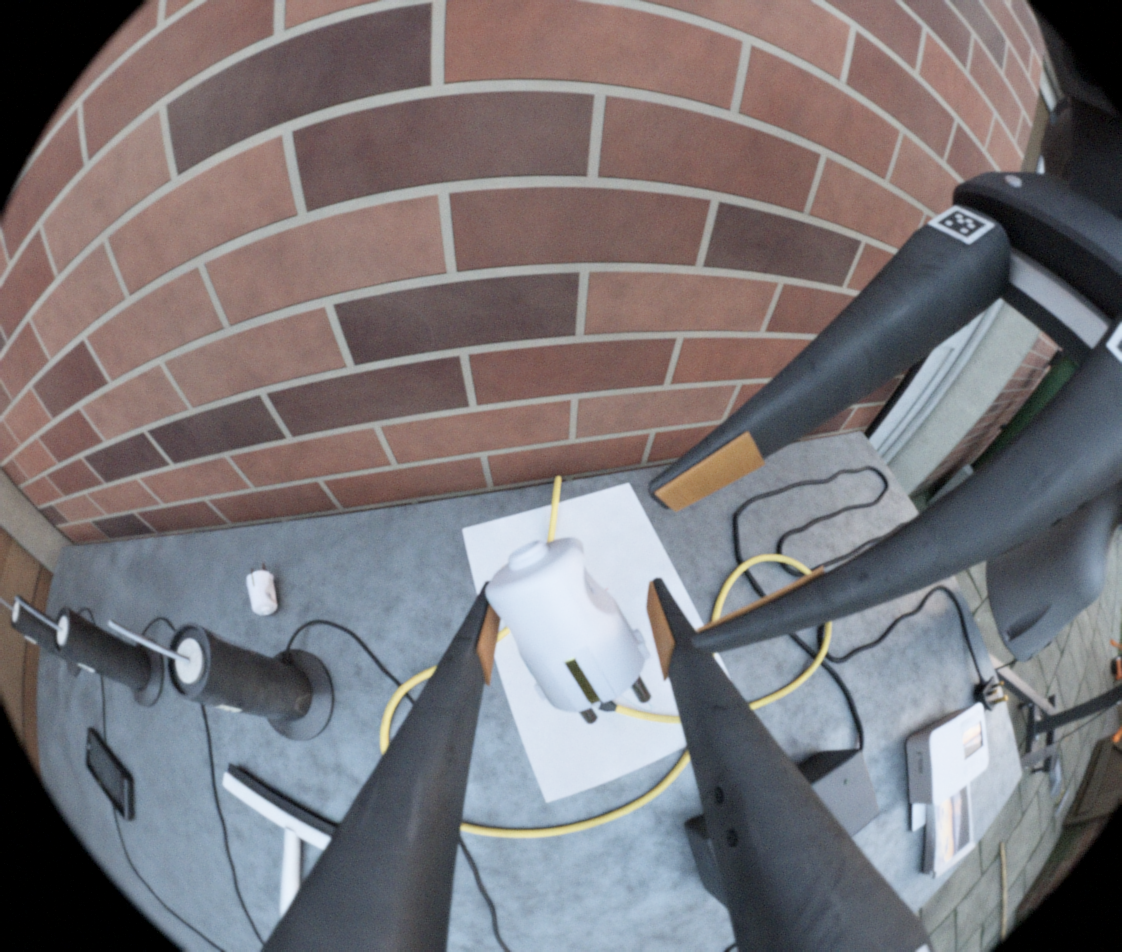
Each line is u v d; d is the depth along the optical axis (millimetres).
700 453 87
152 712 159
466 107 166
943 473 1403
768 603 60
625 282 310
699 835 185
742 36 139
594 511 429
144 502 296
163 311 167
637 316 342
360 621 316
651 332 361
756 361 430
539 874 182
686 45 149
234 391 262
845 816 166
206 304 189
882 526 441
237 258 179
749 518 438
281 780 186
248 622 283
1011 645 279
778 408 79
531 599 82
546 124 190
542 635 83
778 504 455
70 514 212
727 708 59
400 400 344
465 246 249
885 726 260
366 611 324
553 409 413
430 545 382
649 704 296
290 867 116
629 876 184
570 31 135
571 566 87
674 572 386
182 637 142
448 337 308
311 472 379
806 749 258
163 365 199
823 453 526
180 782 123
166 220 118
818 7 102
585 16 126
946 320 62
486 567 373
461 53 133
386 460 402
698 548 407
